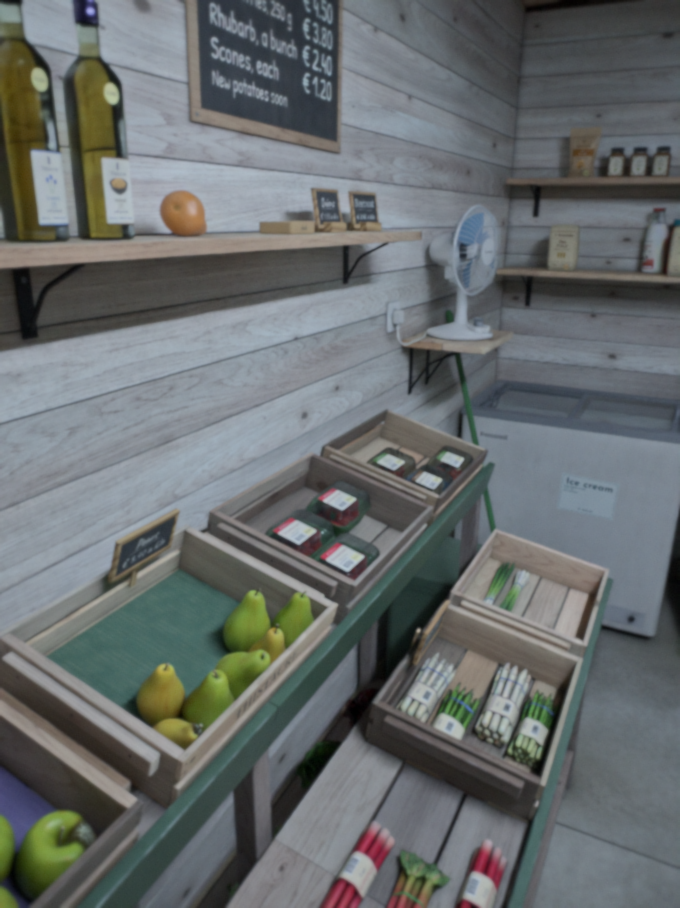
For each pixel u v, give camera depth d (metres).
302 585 1.094
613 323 2.966
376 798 1.097
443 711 1.235
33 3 0.861
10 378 0.919
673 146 2.679
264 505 1.393
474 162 2.504
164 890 1.439
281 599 1.091
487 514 2.630
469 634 1.456
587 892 1.682
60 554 1.045
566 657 1.367
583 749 2.142
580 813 1.909
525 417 2.632
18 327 0.917
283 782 1.878
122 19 0.989
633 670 2.522
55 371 0.983
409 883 0.943
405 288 2.104
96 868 0.658
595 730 2.223
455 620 1.462
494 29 2.473
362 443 1.784
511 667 1.432
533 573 1.800
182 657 0.995
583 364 3.072
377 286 1.919
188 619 1.068
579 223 2.913
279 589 1.087
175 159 1.149
